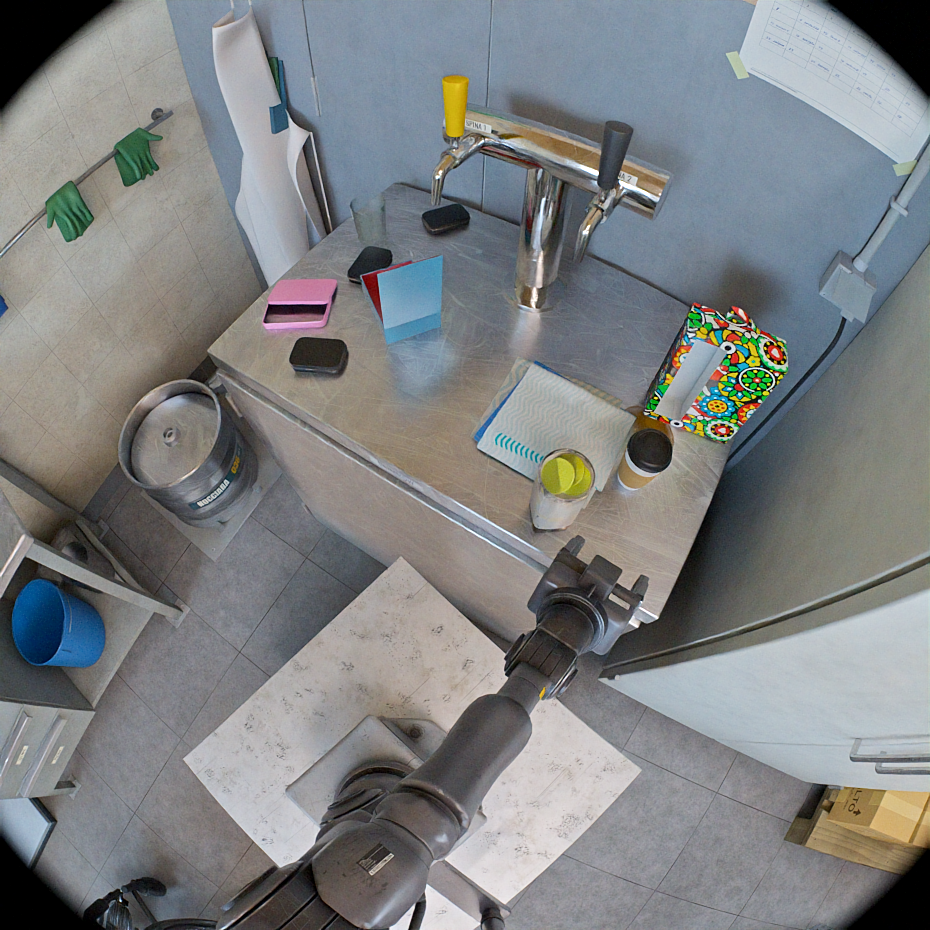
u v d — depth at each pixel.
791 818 1.294
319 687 0.783
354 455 0.853
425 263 0.722
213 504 1.592
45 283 1.058
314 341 0.857
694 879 1.229
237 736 0.738
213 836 1.265
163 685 1.475
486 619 1.414
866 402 0.614
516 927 1.180
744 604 0.741
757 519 0.893
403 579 0.863
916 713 0.481
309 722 0.757
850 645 0.464
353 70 0.855
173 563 1.657
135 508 1.736
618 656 1.364
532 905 1.217
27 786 0.942
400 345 0.879
